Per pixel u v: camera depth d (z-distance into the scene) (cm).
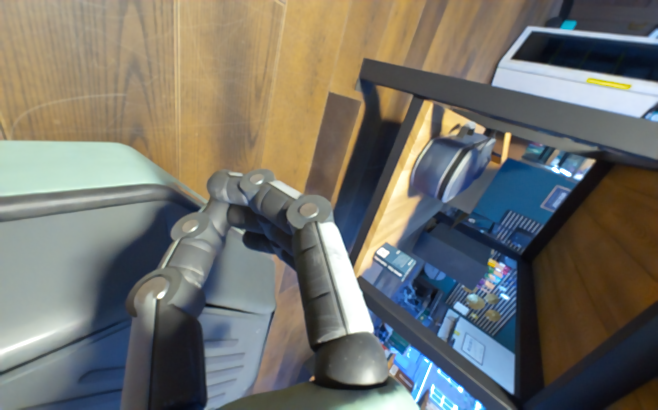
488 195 546.5
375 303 71.7
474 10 95.9
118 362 17.3
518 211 517.5
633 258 60.7
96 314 15.0
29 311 13.5
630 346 40.6
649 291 50.3
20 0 21.3
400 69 54.4
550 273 99.8
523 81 165.2
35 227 14.9
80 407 16.6
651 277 52.0
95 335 15.1
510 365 544.3
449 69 106.1
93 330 15.0
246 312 27.5
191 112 36.1
